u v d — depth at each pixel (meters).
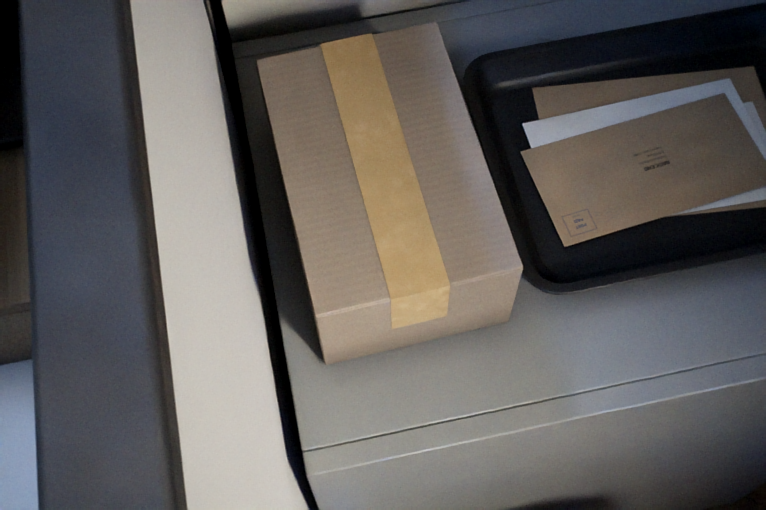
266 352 0.803
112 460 0.262
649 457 0.990
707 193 0.869
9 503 0.740
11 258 0.722
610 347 0.810
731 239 0.851
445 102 0.798
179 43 0.560
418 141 0.780
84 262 0.291
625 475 1.052
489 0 0.992
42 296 0.286
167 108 0.436
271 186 0.892
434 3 1.001
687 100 0.919
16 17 0.815
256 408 0.597
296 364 0.809
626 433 0.867
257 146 0.913
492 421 0.782
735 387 0.799
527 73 0.932
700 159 0.886
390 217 0.747
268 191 0.890
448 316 0.775
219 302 0.499
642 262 0.842
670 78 0.935
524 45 0.963
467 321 0.796
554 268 0.841
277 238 0.866
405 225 0.744
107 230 0.296
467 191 0.757
